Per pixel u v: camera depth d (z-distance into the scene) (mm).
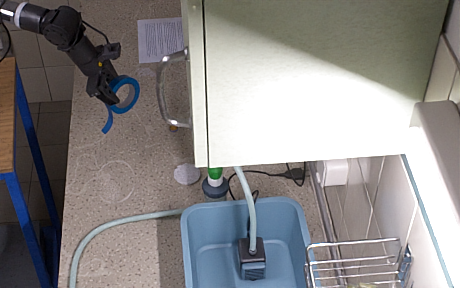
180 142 1885
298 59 914
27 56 3091
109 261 1627
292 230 1605
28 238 1980
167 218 1712
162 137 1898
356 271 1460
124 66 2098
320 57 915
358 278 1446
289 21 870
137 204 1741
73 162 1836
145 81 2053
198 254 1634
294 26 876
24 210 1896
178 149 1868
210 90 937
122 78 1697
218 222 1604
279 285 1579
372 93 969
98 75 1623
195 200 1750
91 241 1665
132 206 1737
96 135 1903
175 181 1792
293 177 1646
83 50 1579
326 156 1050
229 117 975
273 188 1777
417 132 858
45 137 3129
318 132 1013
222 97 948
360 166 1365
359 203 1394
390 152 1058
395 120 1011
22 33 3004
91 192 1767
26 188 2928
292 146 1028
